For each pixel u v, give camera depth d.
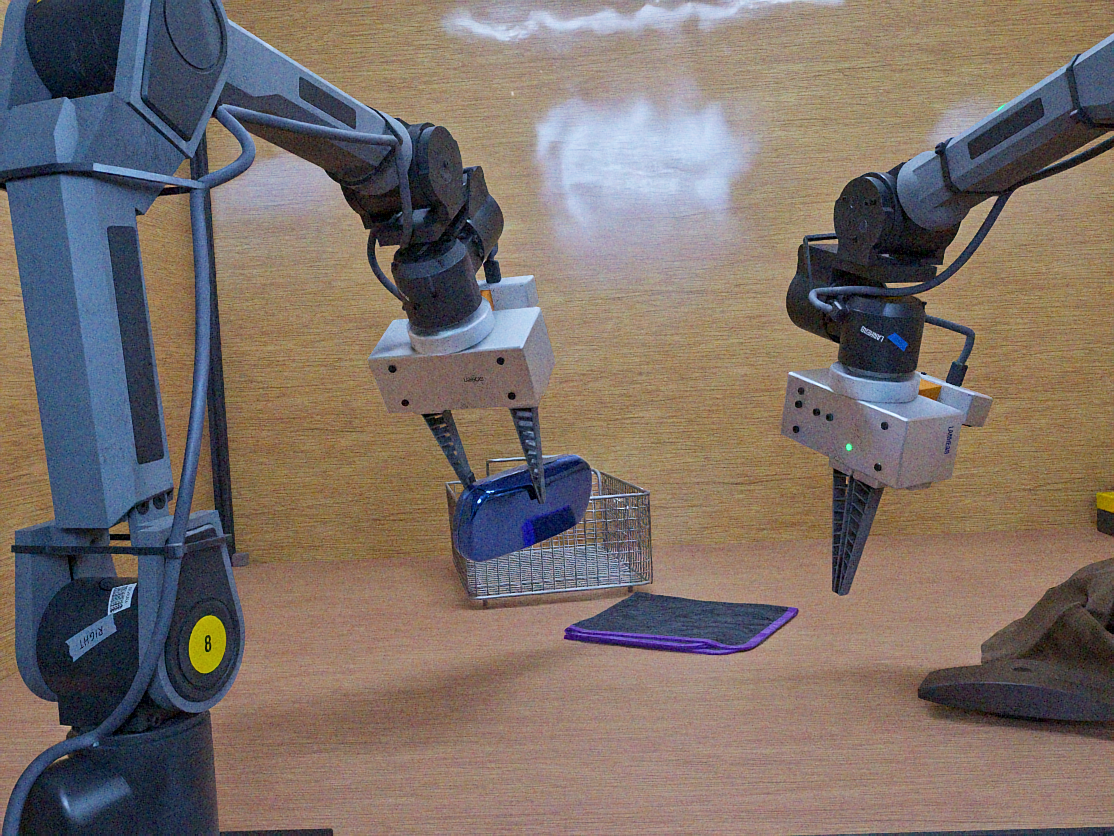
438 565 1.491
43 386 0.473
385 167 0.702
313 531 1.578
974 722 0.759
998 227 1.498
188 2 0.492
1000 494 1.520
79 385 0.466
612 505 1.552
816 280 0.847
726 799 0.650
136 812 0.478
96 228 0.460
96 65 0.487
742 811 0.632
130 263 0.478
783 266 1.518
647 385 1.538
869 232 0.767
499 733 0.790
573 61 1.517
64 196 0.454
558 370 1.544
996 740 0.723
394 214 0.784
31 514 1.080
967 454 1.519
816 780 0.671
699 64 1.508
